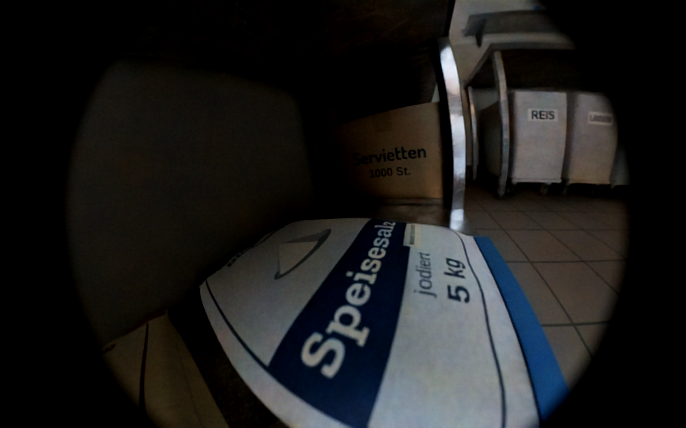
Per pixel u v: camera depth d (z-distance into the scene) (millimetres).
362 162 498
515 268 247
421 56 244
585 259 141
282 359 56
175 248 159
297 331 70
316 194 505
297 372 50
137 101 83
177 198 164
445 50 182
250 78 246
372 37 188
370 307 81
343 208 495
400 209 393
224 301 101
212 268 214
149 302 109
